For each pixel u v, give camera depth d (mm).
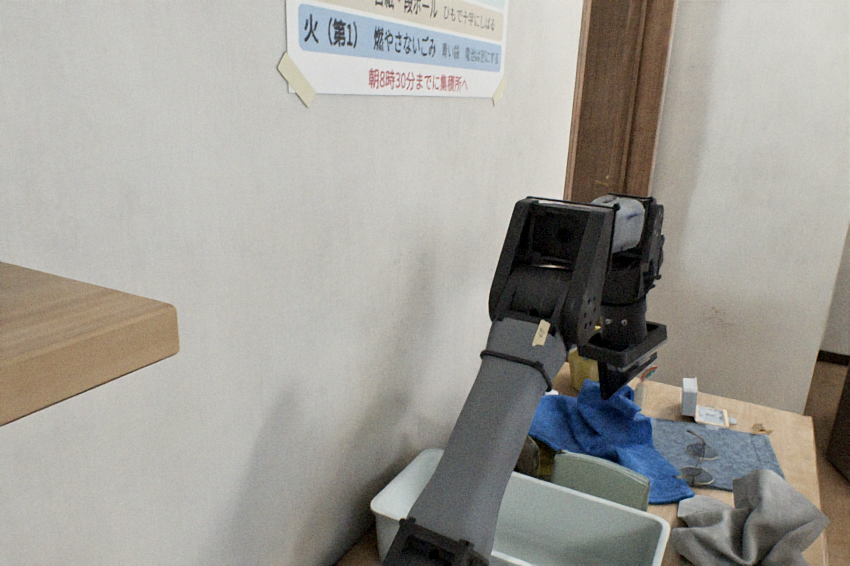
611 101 2581
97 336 200
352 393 675
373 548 722
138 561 454
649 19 2000
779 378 2165
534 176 1077
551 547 730
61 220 361
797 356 2123
